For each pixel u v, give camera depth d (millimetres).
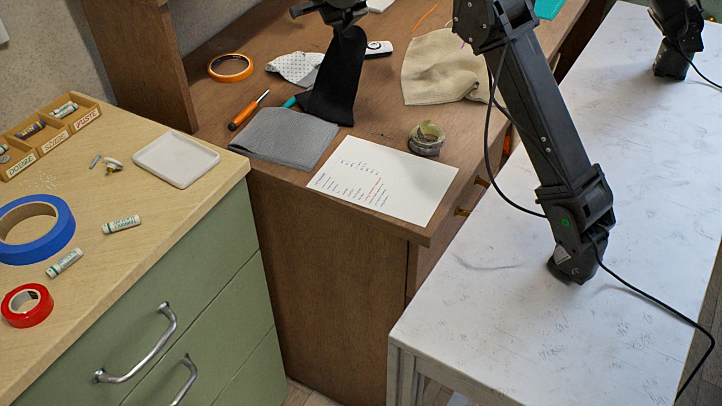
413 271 1040
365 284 1136
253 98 1196
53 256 845
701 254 862
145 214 897
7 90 1016
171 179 928
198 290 995
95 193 931
